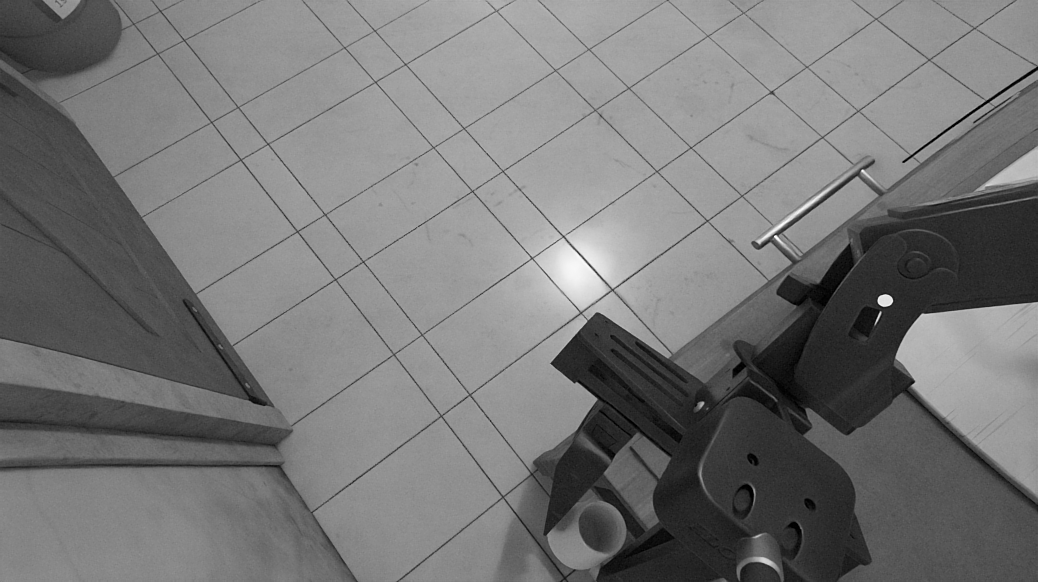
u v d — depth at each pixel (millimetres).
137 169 1485
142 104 1544
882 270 214
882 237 214
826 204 1476
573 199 1473
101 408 691
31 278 753
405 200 1467
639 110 1556
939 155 565
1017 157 559
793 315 254
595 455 270
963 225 208
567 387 1325
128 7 1639
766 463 179
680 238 1443
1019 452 468
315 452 1276
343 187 1476
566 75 1588
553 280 1405
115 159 1493
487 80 1581
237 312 1372
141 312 979
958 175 558
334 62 1592
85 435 689
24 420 616
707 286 1405
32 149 1119
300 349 1346
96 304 866
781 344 244
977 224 206
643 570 287
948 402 478
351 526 1231
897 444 476
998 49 1622
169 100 1549
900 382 229
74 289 837
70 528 594
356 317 1371
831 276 267
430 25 1634
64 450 638
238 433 1071
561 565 1212
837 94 1578
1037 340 495
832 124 1549
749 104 1565
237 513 931
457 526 1233
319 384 1321
